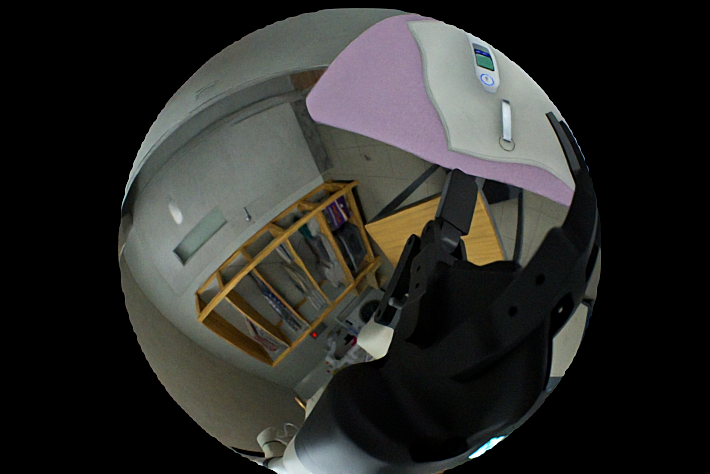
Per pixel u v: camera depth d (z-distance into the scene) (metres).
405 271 0.110
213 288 1.413
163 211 0.784
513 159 0.195
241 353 1.761
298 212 1.949
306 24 0.133
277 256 1.908
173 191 0.822
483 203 0.339
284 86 1.247
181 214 0.939
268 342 1.629
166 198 0.779
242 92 0.979
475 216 0.366
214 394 0.806
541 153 0.143
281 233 1.502
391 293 0.108
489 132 0.197
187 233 1.019
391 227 0.602
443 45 0.113
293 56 0.360
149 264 0.776
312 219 1.743
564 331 0.482
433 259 0.079
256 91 1.077
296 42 0.245
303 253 2.151
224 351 1.566
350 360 2.407
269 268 1.870
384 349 0.388
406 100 0.253
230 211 1.283
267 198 1.503
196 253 1.116
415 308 0.063
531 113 0.110
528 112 0.114
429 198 0.455
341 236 1.967
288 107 1.307
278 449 0.113
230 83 0.320
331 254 2.010
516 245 0.527
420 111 0.254
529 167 0.180
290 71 0.508
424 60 0.163
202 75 0.117
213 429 0.290
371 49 0.188
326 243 1.920
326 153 1.786
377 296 3.085
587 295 0.433
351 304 3.072
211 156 0.999
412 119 0.277
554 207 0.639
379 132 0.344
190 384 0.600
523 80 0.064
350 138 1.495
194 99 0.224
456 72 0.151
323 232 1.865
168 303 0.984
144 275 0.713
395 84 0.236
